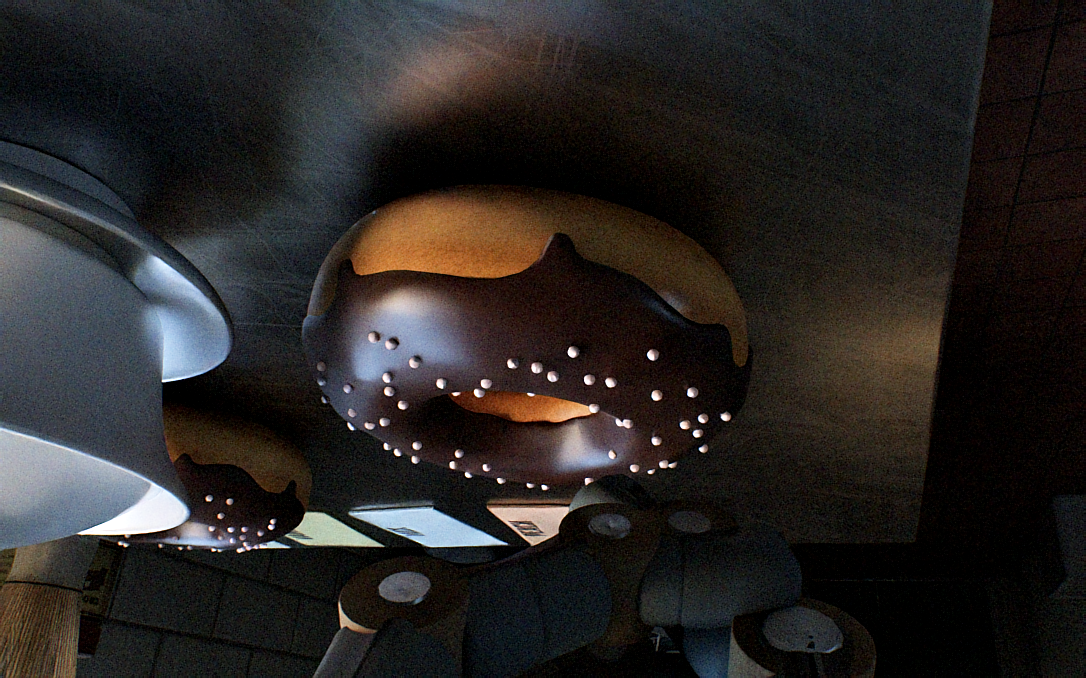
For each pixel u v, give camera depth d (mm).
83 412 145
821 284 198
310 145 163
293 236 195
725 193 168
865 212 171
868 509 370
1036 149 1462
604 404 166
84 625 526
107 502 164
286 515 313
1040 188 1558
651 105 147
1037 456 2865
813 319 214
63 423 138
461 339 151
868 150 154
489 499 399
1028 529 3717
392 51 139
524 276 147
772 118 148
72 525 165
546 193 157
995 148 1466
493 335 150
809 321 215
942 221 172
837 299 204
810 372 243
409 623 89
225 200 183
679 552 105
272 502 303
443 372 159
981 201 1605
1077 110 1370
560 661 113
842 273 193
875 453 303
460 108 151
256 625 1030
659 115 149
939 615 4749
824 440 294
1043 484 3133
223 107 155
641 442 186
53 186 146
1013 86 1332
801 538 427
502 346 151
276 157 168
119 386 158
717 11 127
